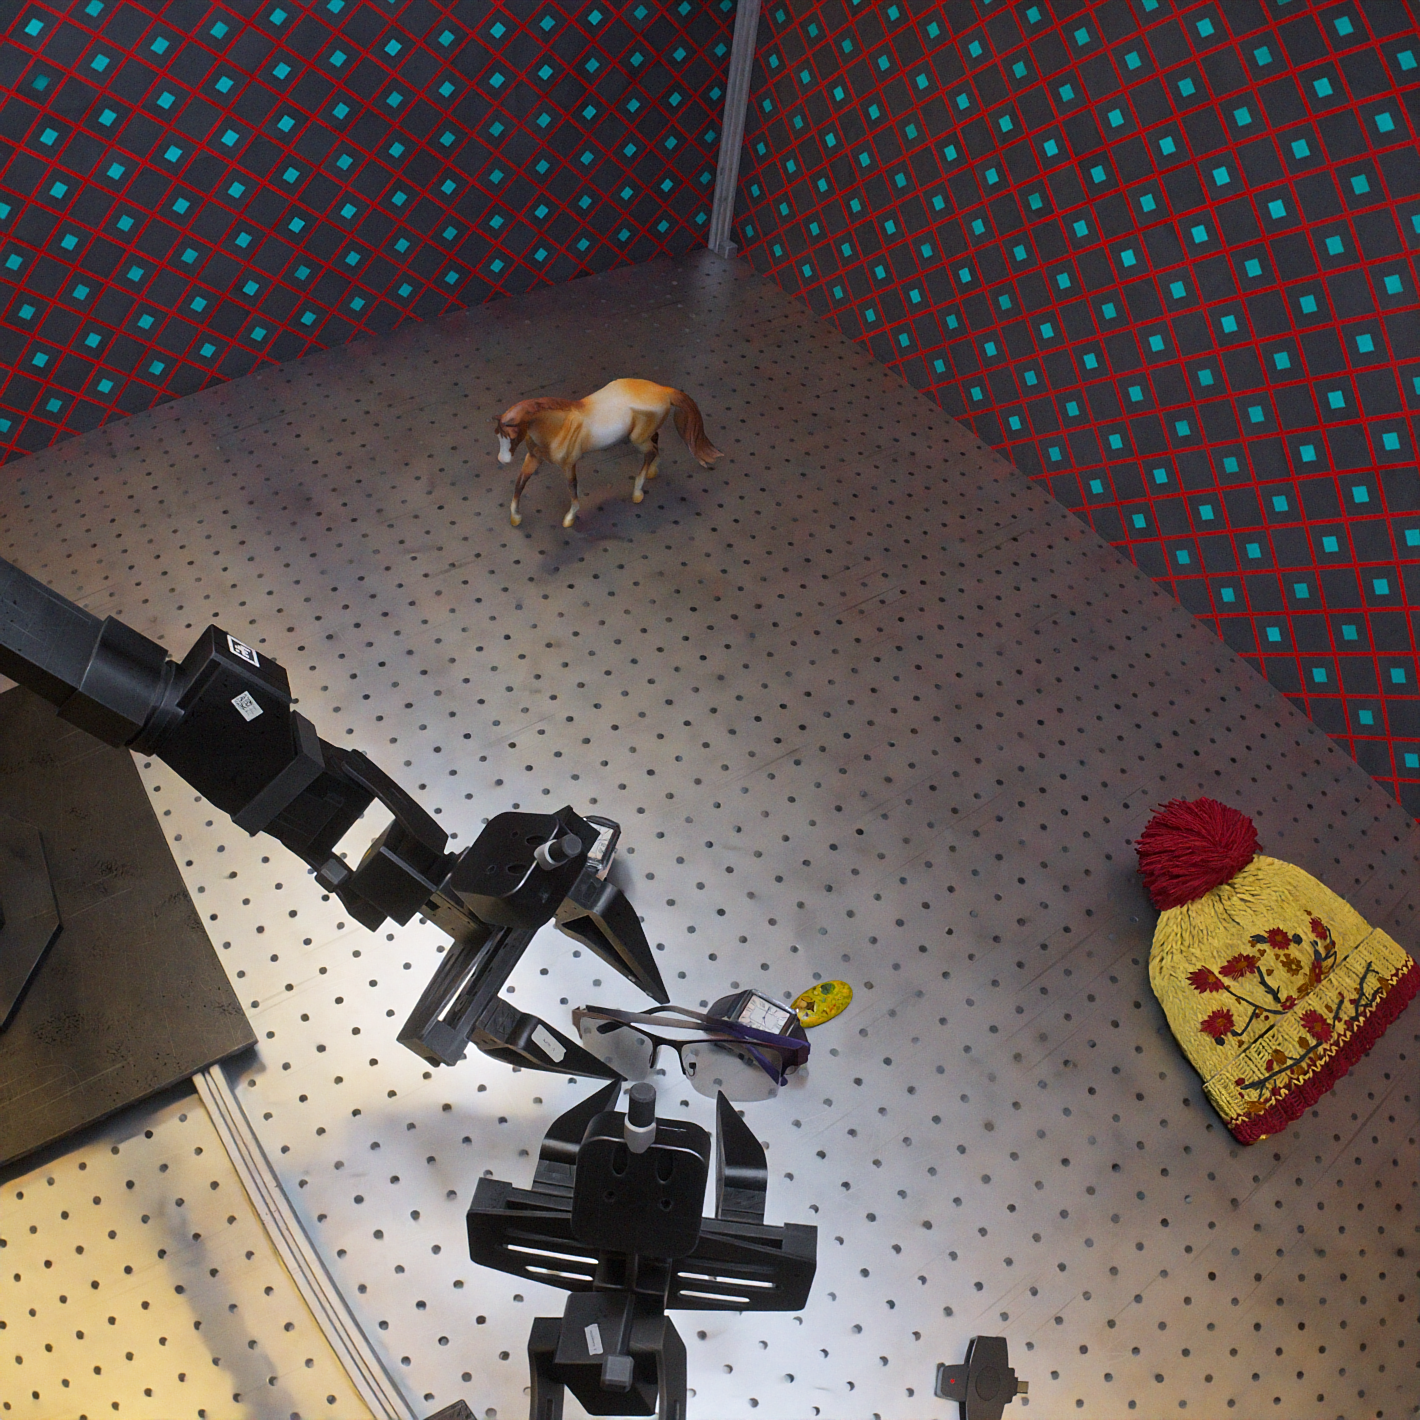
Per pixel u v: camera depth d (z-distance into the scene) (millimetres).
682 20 1116
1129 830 850
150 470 1009
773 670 920
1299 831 866
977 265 1066
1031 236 993
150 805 739
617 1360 359
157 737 463
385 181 1059
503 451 888
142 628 877
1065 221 952
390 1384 523
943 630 972
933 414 1191
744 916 768
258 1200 581
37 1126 577
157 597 902
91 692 436
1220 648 1000
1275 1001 709
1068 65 865
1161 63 790
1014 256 1021
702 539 1016
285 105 930
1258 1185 662
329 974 703
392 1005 695
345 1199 608
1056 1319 607
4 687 820
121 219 907
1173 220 858
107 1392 499
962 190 1036
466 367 1166
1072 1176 662
